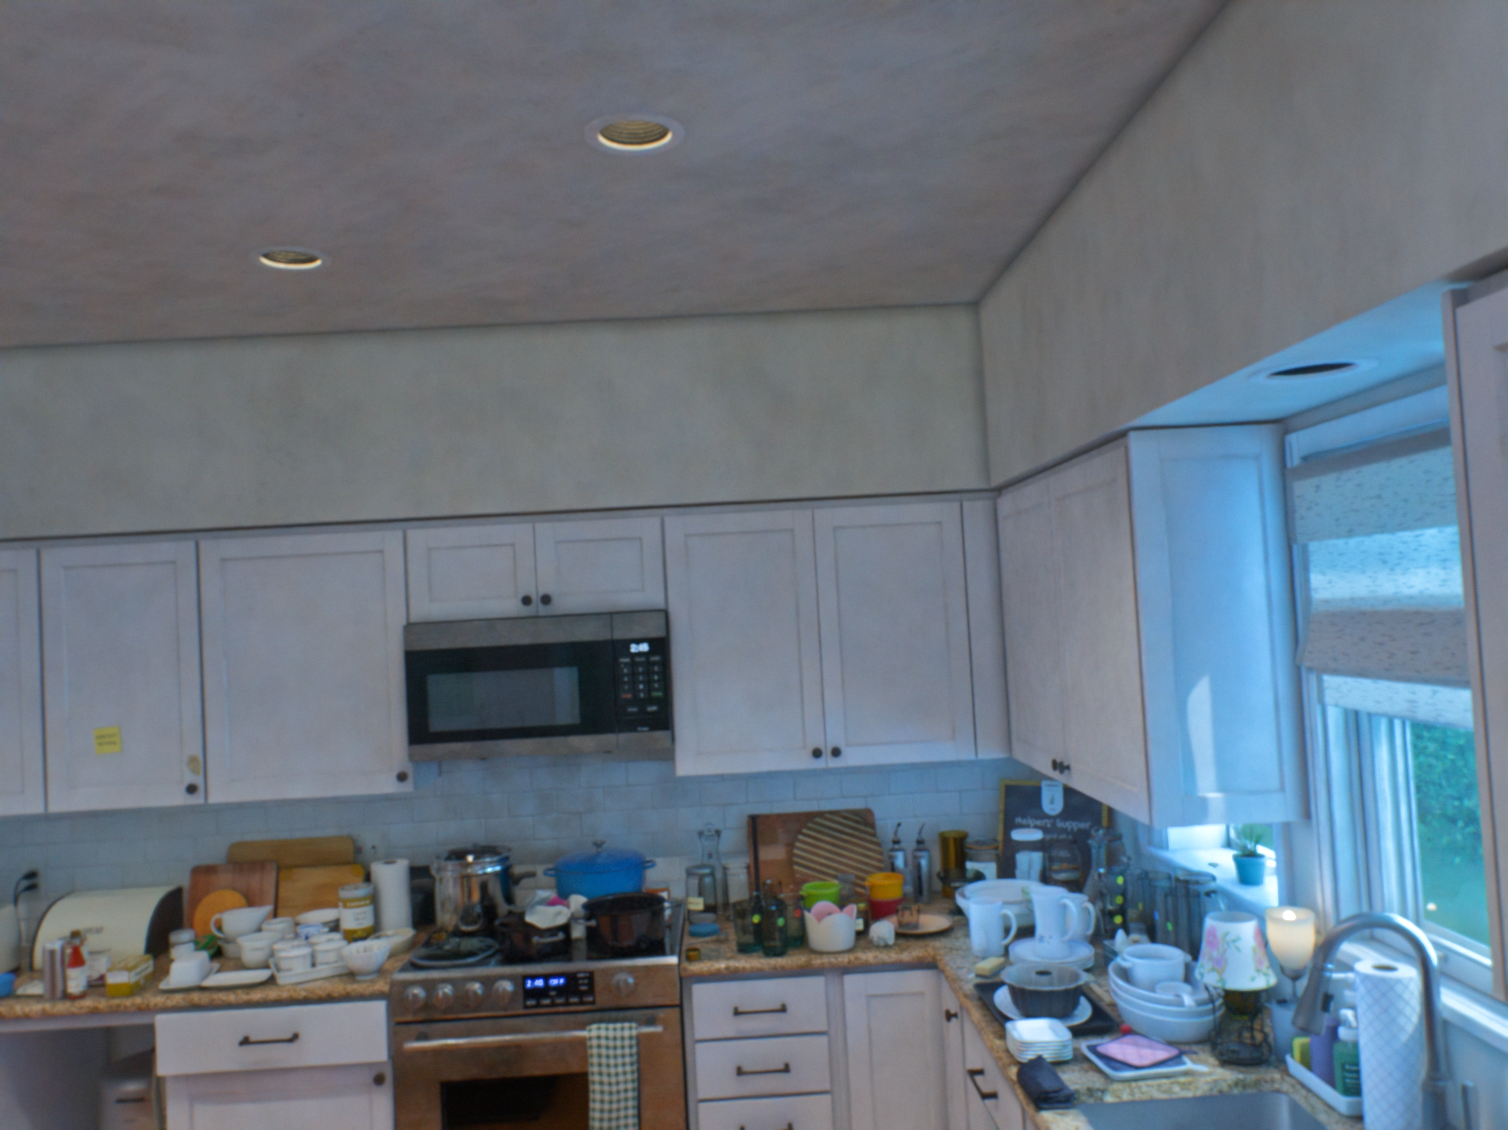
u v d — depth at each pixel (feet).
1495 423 4.112
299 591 11.320
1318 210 5.084
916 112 6.960
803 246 9.418
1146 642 7.660
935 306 11.503
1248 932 7.423
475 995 10.026
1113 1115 7.262
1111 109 7.068
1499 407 4.094
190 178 7.366
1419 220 4.374
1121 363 7.604
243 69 5.993
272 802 12.233
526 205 8.160
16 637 11.231
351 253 8.990
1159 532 7.691
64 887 12.143
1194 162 6.326
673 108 6.726
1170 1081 7.276
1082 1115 6.853
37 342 11.099
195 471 11.249
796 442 11.414
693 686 11.378
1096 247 7.968
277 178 7.441
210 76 6.048
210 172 7.289
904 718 11.427
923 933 10.703
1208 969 7.491
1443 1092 5.945
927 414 11.459
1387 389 6.583
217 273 9.304
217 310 10.348
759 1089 10.241
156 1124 10.336
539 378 11.372
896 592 11.473
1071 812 11.889
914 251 9.712
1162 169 6.766
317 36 5.702
